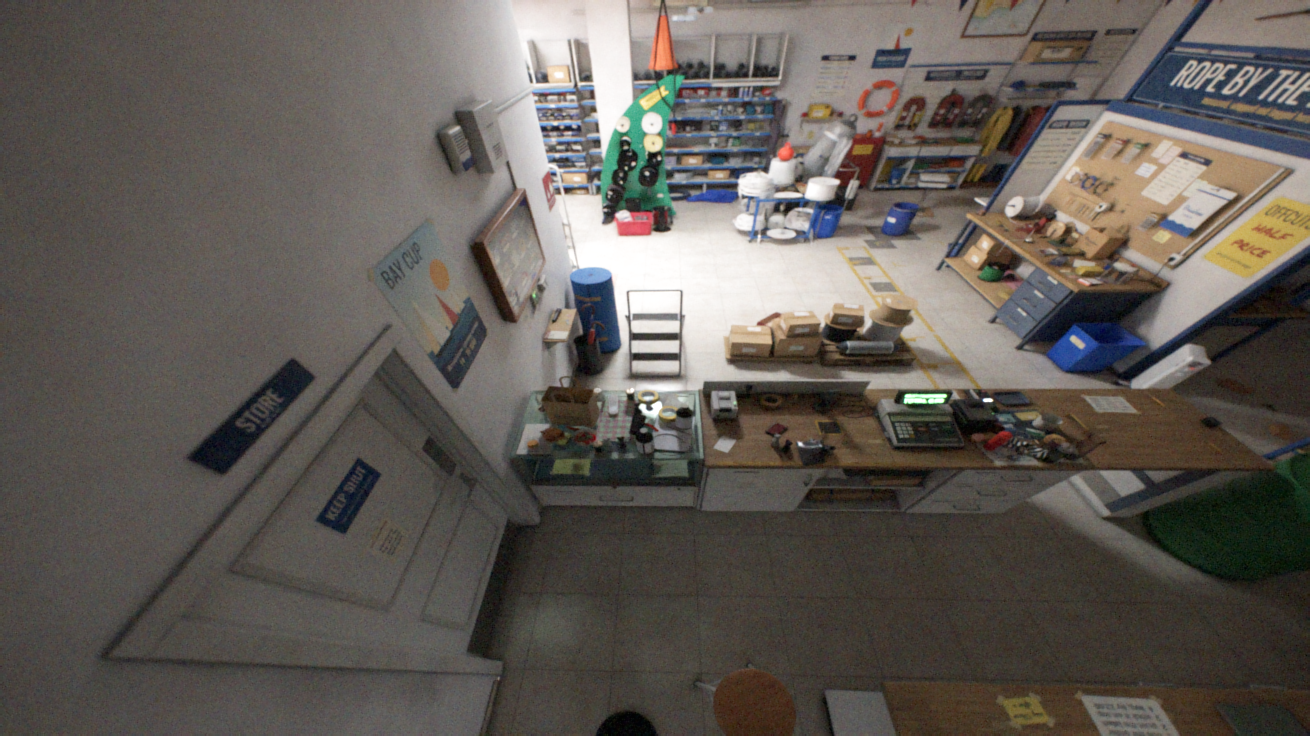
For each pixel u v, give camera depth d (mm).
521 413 2617
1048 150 4342
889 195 7652
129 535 709
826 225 6131
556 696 2194
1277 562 2306
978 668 2242
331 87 1136
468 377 1919
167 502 763
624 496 2752
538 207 2967
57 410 625
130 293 710
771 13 6115
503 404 2329
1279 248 2884
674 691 2198
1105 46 6353
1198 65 3349
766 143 7586
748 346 4031
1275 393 3705
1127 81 6395
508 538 2702
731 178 7827
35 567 603
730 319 4772
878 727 1573
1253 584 2525
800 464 2246
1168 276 3523
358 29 1236
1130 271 3518
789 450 2295
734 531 2856
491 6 2175
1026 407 2518
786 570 2652
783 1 6005
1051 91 6845
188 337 796
